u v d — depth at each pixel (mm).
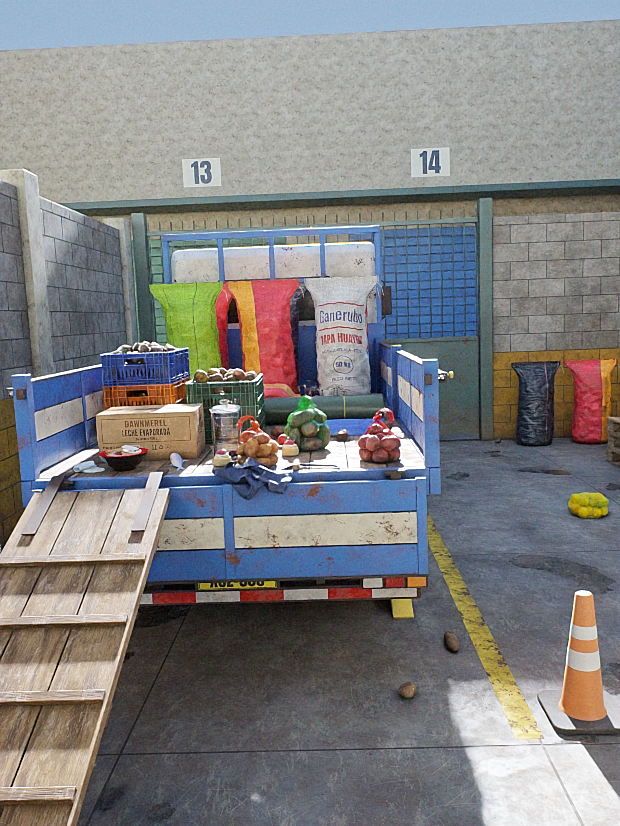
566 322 8044
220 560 2860
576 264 7956
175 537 2859
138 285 8081
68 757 1830
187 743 2533
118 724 2671
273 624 3492
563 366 8114
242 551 2856
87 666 2077
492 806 2150
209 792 2265
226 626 3490
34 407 3014
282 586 3095
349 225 7981
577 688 2556
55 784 1768
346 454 3278
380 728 2579
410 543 2847
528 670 2951
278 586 3030
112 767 2413
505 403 8182
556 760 2357
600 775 2273
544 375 7721
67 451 3373
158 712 2742
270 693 2849
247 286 5017
